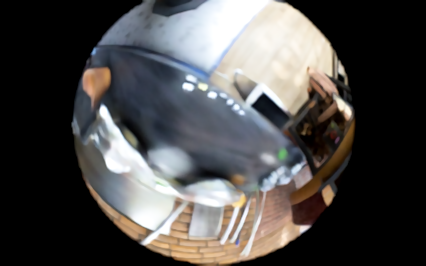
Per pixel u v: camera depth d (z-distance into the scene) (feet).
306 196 1.272
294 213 1.416
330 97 1.634
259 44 2.152
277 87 2.947
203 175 1.038
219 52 0.655
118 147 0.398
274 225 1.817
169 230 0.916
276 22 1.316
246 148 0.716
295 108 3.306
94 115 0.404
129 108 0.569
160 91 0.493
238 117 0.563
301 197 1.516
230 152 0.751
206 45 0.622
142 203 1.189
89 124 0.321
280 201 3.269
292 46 1.798
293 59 2.133
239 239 1.169
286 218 2.194
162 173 1.180
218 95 0.496
